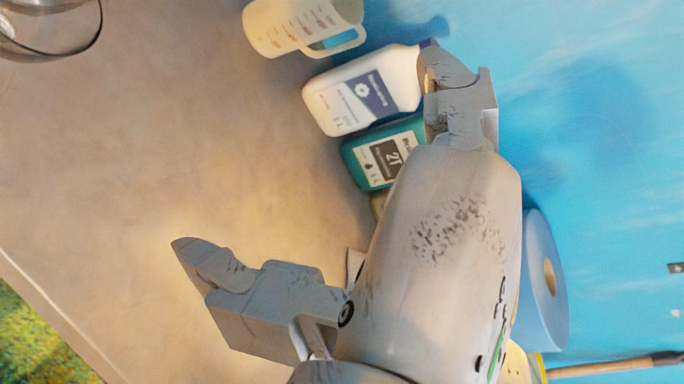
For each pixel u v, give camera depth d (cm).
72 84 49.9
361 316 13.4
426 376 12.2
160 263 53.6
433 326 12.6
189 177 59.5
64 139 47.9
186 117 61.2
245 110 70.4
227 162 65.2
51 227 45.1
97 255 48.1
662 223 89.4
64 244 45.7
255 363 61.4
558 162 89.8
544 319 78.8
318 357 17.2
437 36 84.5
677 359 102.8
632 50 75.4
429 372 12.2
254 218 67.0
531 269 79.0
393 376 12.1
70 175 47.6
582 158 87.8
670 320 100.6
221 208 62.5
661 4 70.7
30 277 42.8
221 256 18.6
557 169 90.6
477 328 13.0
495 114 18.0
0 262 42.6
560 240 99.0
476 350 13.1
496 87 86.0
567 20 76.1
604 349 111.1
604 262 98.3
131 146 53.9
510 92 85.6
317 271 17.4
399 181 15.6
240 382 58.9
